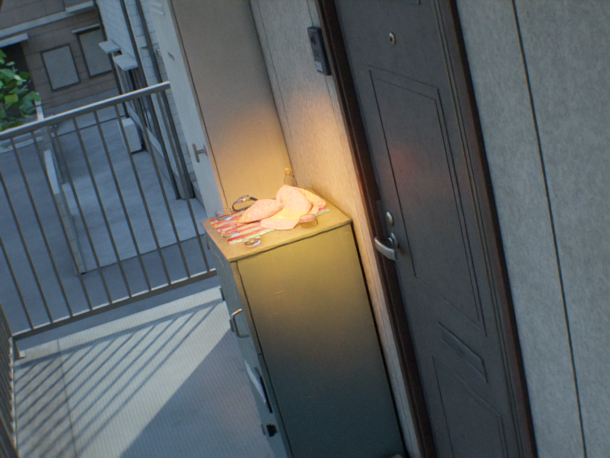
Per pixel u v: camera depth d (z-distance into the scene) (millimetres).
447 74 1989
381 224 2758
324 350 3070
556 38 1474
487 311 2207
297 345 3038
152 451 3830
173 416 4064
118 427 4075
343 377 3115
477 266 2180
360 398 3153
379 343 3165
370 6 2302
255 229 3071
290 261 2960
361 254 3026
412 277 2677
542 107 1593
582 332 1710
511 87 1679
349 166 2838
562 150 1574
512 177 1795
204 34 3370
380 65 2373
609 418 1705
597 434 1774
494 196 1903
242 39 3414
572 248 1649
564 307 1755
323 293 3019
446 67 1982
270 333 3002
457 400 2627
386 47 2290
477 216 2087
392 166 2537
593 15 1351
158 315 5124
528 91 1622
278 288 2971
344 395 3133
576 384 1809
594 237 1561
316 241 2968
